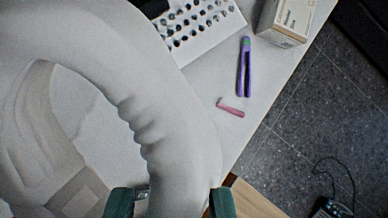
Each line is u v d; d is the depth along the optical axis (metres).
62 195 0.175
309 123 1.763
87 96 0.451
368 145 1.926
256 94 0.551
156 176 0.134
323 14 0.602
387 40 1.593
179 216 0.132
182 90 0.154
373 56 1.766
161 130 0.133
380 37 1.604
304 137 1.752
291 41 0.526
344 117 1.854
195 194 0.134
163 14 0.357
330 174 1.813
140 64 0.130
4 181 0.158
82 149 0.450
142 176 0.481
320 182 1.796
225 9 0.384
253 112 0.550
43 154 0.174
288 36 0.509
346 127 1.861
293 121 1.724
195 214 0.134
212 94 0.521
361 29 1.637
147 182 0.484
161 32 0.356
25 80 0.156
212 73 0.521
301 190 1.749
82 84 0.449
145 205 0.178
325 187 1.809
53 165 0.180
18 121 0.165
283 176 1.704
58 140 0.196
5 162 0.154
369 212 1.935
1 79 0.137
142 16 0.167
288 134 1.713
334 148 1.830
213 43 0.379
